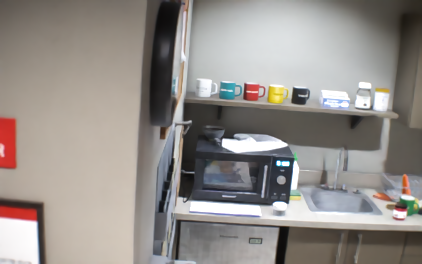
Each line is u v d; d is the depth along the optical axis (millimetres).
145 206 1228
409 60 2896
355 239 2711
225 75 3099
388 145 3199
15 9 926
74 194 1005
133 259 1049
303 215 2713
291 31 3044
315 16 3024
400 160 3222
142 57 949
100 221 1018
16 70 951
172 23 1120
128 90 962
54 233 1024
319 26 3037
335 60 3082
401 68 3021
